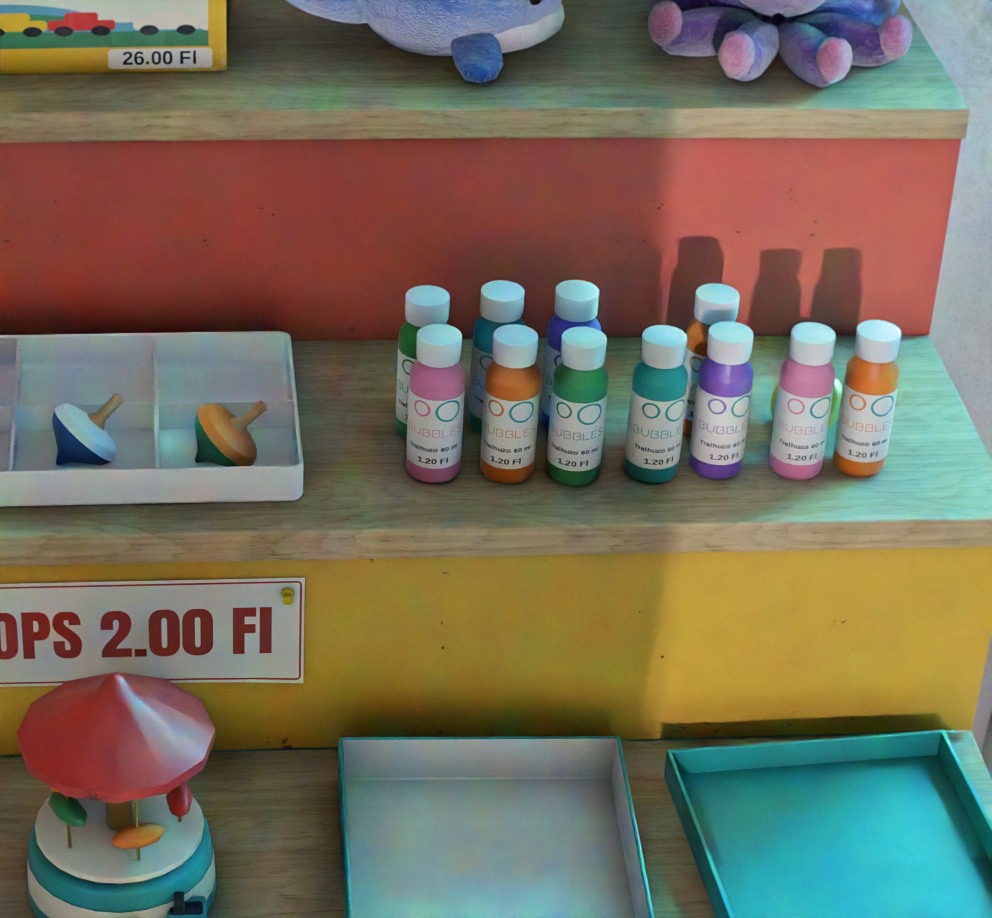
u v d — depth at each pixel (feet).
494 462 6.080
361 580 6.059
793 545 6.060
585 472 6.091
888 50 6.460
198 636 6.104
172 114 6.190
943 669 6.354
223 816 6.122
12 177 6.287
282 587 6.046
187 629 6.090
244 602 6.061
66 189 6.318
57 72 6.331
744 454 6.253
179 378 6.428
